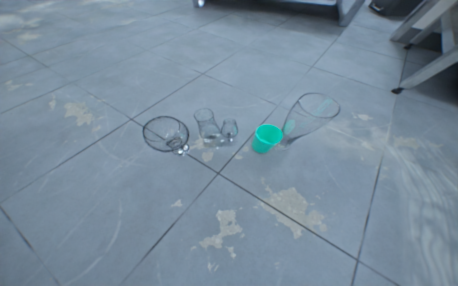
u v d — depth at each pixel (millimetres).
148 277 292
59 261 301
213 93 593
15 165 407
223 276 296
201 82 628
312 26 987
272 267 305
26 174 394
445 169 439
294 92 611
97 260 303
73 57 703
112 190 379
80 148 441
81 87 589
